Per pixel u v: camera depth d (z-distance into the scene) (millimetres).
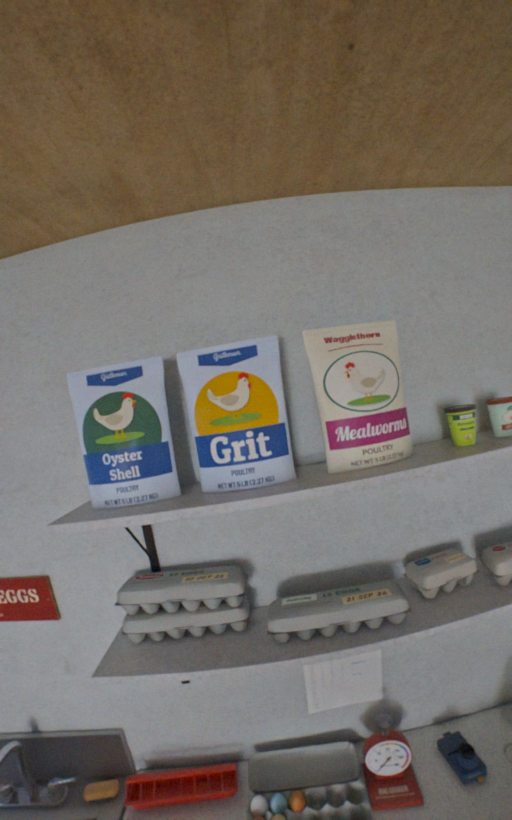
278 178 796
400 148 712
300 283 895
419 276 898
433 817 680
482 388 904
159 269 891
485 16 416
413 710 920
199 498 726
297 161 736
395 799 725
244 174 761
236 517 904
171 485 766
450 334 901
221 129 600
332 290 896
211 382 759
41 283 888
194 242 891
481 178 851
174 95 499
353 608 708
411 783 754
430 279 898
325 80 509
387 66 488
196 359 779
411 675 918
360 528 907
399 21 416
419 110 592
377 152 724
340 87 526
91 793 819
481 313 901
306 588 909
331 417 750
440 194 894
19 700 909
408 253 896
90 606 905
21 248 861
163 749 915
